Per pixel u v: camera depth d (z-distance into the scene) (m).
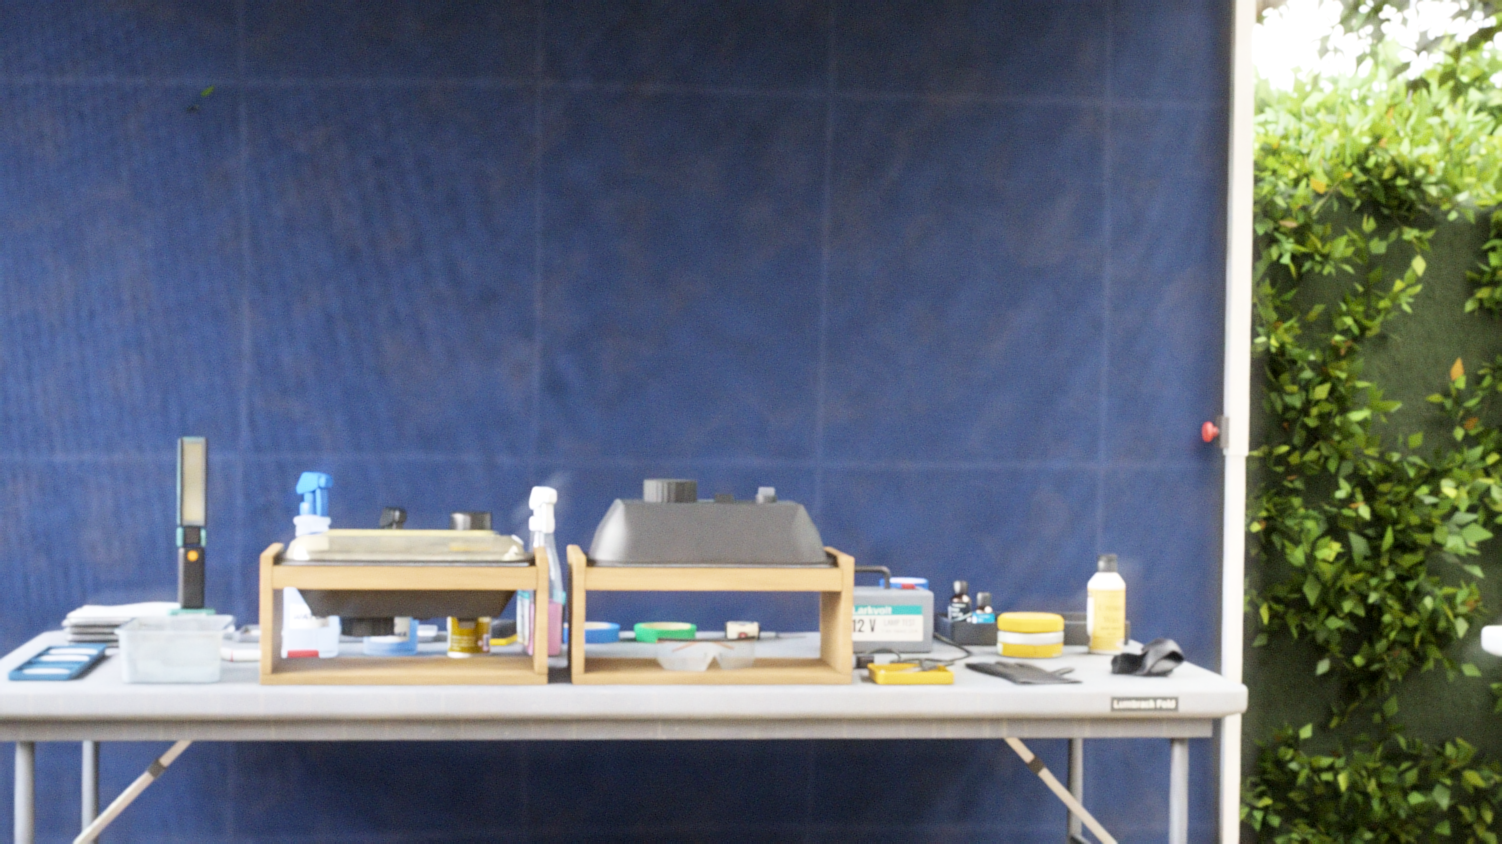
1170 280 4.231
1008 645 3.739
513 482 4.108
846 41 4.159
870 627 3.762
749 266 4.148
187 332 4.041
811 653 3.762
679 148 4.131
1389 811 4.527
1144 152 4.222
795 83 4.151
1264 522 4.490
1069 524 4.219
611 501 4.128
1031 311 4.203
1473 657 4.613
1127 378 4.225
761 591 4.160
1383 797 4.598
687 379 4.139
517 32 4.095
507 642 3.810
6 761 4.021
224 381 4.049
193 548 3.612
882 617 3.764
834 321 4.165
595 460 4.123
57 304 4.016
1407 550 4.567
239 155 4.045
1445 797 4.457
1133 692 3.381
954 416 4.190
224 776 4.062
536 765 4.122
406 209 4.078
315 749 4.079
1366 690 4.552
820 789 4.180
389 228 4.076
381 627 3.376
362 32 4.064
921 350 4.182
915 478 4.184
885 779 4.194
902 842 4.205
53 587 4.025
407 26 4.073
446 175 4.085
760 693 3.320
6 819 4.023
